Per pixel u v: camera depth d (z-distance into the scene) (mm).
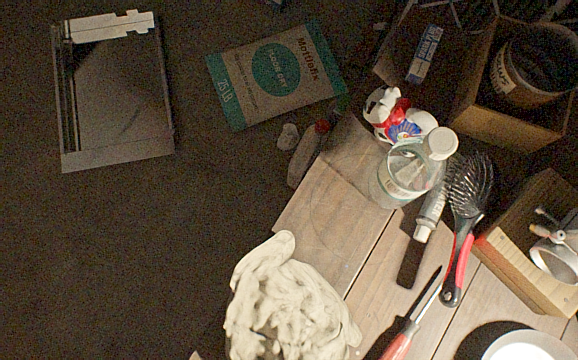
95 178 1649
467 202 627
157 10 1813
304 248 662
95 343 1517
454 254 612
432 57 709
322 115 1722
